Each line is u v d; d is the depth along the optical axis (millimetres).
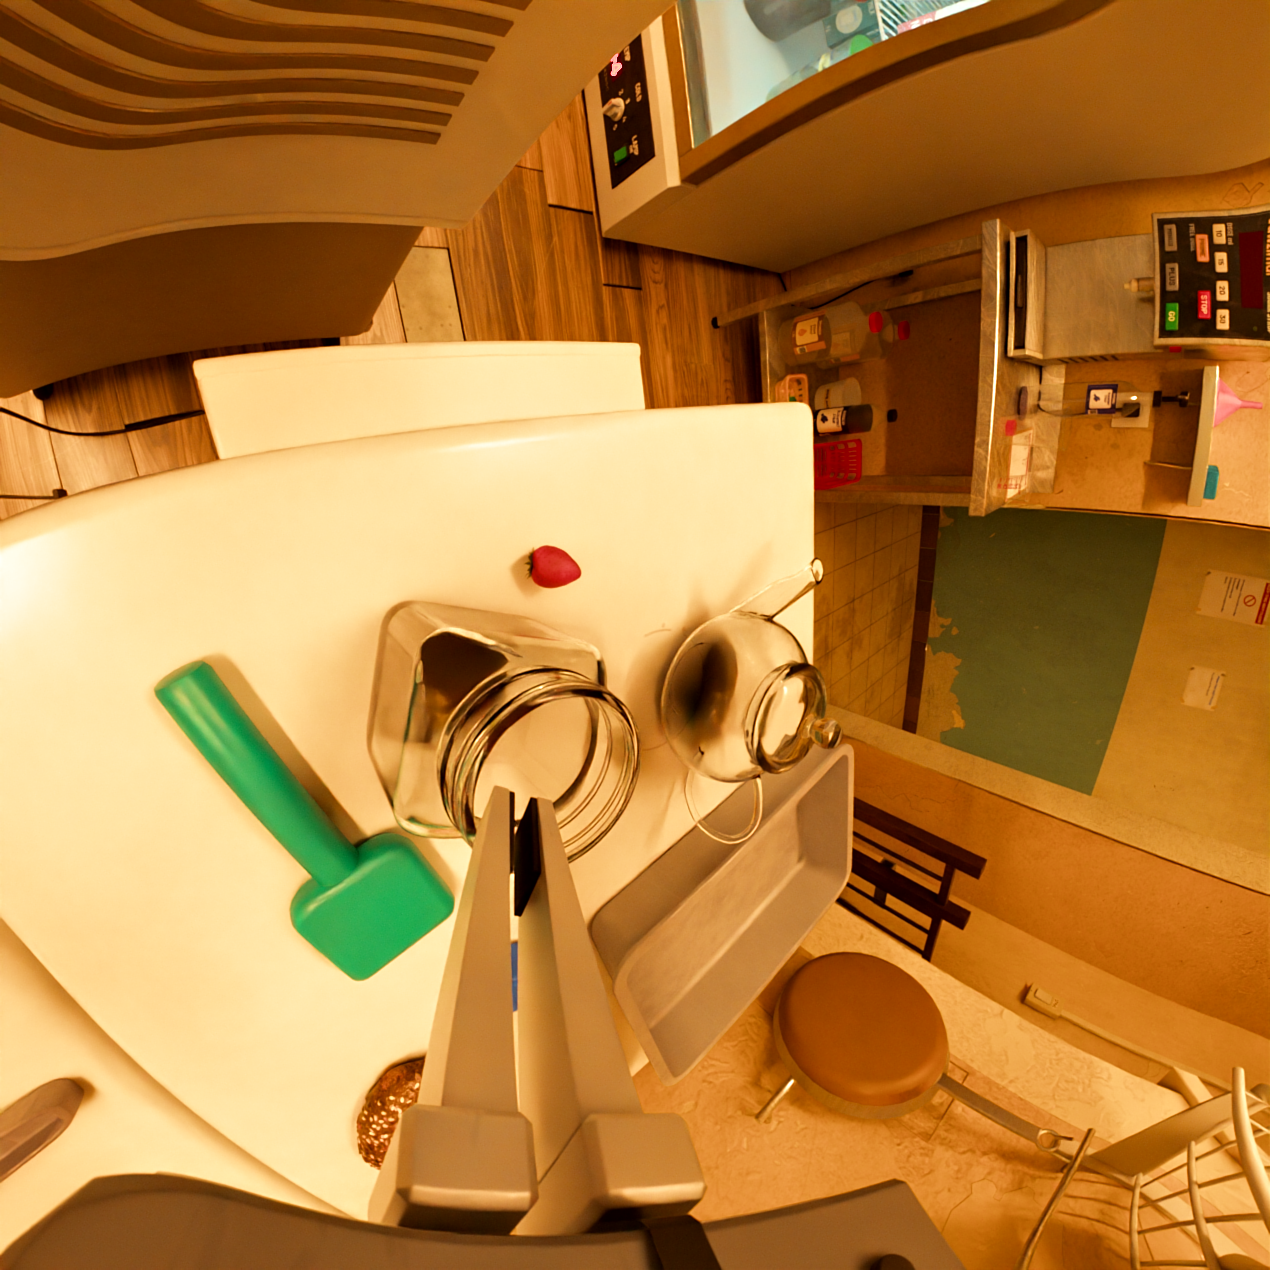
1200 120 468
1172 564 1833
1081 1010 1325
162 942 180
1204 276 591
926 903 1187
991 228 790
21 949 136
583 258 1088
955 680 2827
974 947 1636
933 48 458
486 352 240
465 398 239
